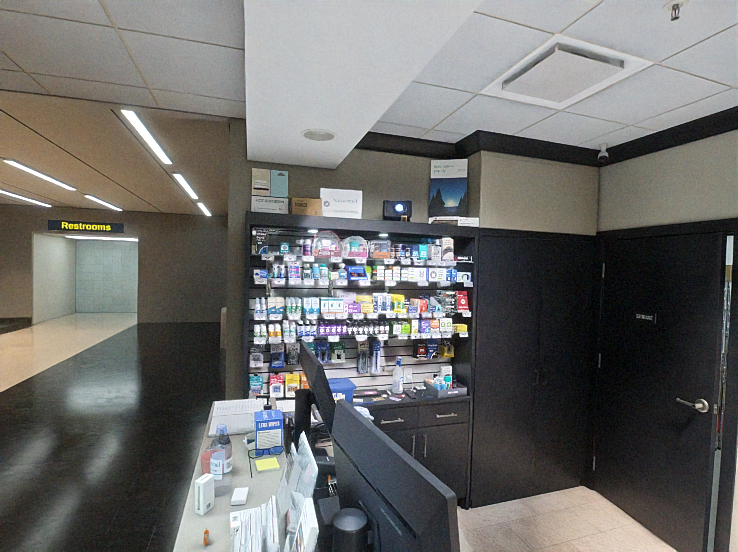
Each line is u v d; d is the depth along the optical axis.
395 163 3.021
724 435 2.308
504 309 2.983
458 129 2.763
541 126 2.655
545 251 3.087
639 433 2.809
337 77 1.489
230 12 1.533
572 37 1.643
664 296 2.644
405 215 2.749
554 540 2.606
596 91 2.123
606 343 3.141
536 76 1.971
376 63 1.380
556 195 3.097
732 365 2.280
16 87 2.204
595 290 3.239
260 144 2.330
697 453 2.387
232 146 2.647
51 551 2.353
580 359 3.238
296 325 2.625
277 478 1.322
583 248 3.209
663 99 2.174
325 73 1.460
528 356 3.068
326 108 1.783
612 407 3.062
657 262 2.702
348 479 1.010
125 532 2.565
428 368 3.140
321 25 1.167
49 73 2.039
